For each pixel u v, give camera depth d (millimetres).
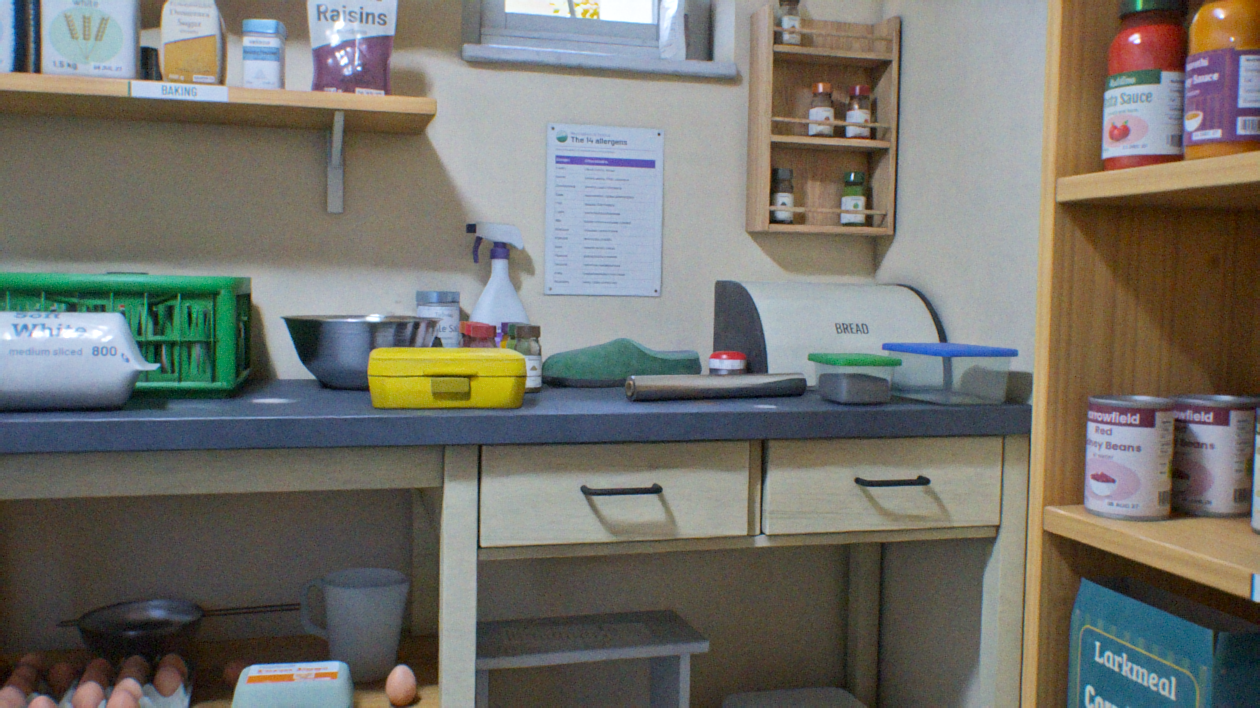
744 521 1605
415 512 1931
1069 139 1114
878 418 1623
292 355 1934
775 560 2193
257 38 1662
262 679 1515
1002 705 1739
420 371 1501
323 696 1506
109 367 1399
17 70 1604
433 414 1458
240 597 1934
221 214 1892
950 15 1959
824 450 1632
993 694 1738
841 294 1983
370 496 1982
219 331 1580
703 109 2104
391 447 1483
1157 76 1036
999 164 1818
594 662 2107
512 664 1755
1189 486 1096
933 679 2003
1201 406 1087
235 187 1895
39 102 1662
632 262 2080
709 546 1608
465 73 1985
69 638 1866
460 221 1997
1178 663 980
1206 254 1164
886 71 2129
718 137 2114
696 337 2125
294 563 1954
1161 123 1037
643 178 2077
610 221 2065
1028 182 1745
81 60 1597
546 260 2038
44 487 1376
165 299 1567
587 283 2060
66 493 1383
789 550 2199
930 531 1700
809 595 2216
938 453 1681
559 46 2157
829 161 2171
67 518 1855
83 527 1862
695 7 2224
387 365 1492
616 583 2110
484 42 2120
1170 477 1072
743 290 1935
